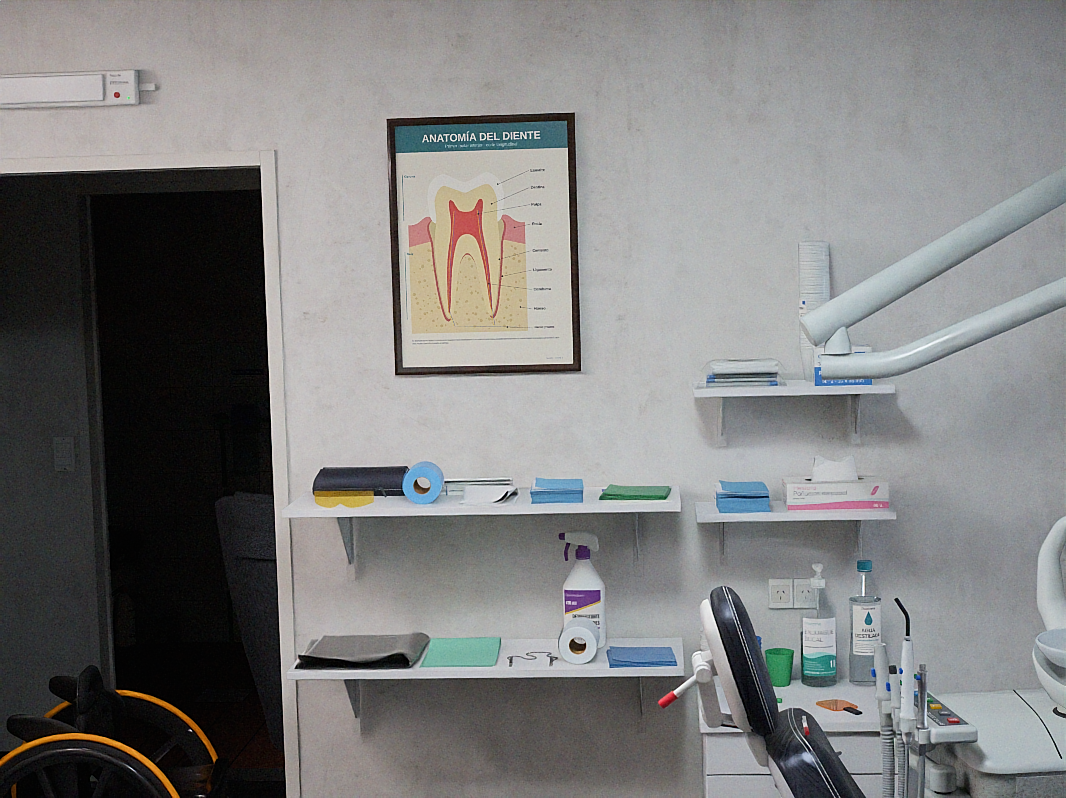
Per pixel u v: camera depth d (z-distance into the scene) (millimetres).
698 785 4259
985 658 4181
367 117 4170
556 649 4127
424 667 3989
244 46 4176
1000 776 3230
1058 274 4088
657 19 4101
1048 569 3593
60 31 4204
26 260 6098
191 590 8372
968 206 4088
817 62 4083
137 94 4184
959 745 3326
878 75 4076
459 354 4198
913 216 4099
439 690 4284
